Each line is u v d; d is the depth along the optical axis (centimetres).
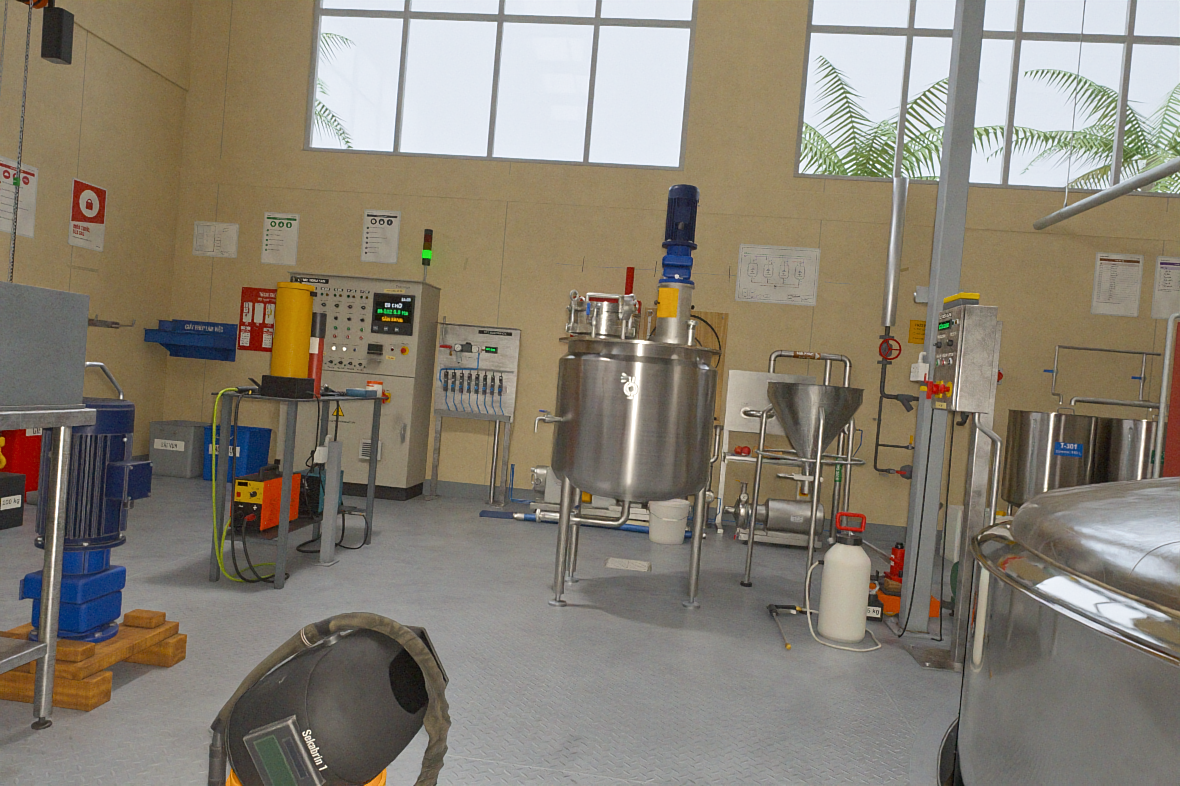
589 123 598.8
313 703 125.7
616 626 317.9
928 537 340.7
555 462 346.1
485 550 434.9
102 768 180.1
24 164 483.2
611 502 566.9
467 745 205.9
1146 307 554.0
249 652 257.5
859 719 244.5
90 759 183.5
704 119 586.0
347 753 125.3
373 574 365.8
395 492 572.4
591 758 204.5
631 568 422.2
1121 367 556.2
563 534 339.3
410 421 567.4
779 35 579.4
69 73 512.0
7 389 174.9
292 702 126.5
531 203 600.8
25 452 454.8
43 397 185.0
